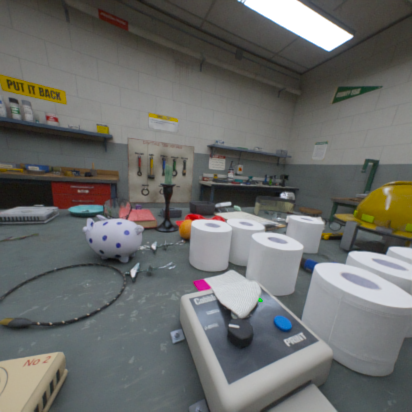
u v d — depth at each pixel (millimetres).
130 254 447
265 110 3186
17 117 1900
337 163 2760
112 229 419
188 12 2237
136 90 2352
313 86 3089
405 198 546
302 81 3273
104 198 1993
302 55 2815
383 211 576
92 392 199
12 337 252
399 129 2168
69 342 248
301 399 189
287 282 369
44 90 2025
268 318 249
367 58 2446
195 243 442
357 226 602
